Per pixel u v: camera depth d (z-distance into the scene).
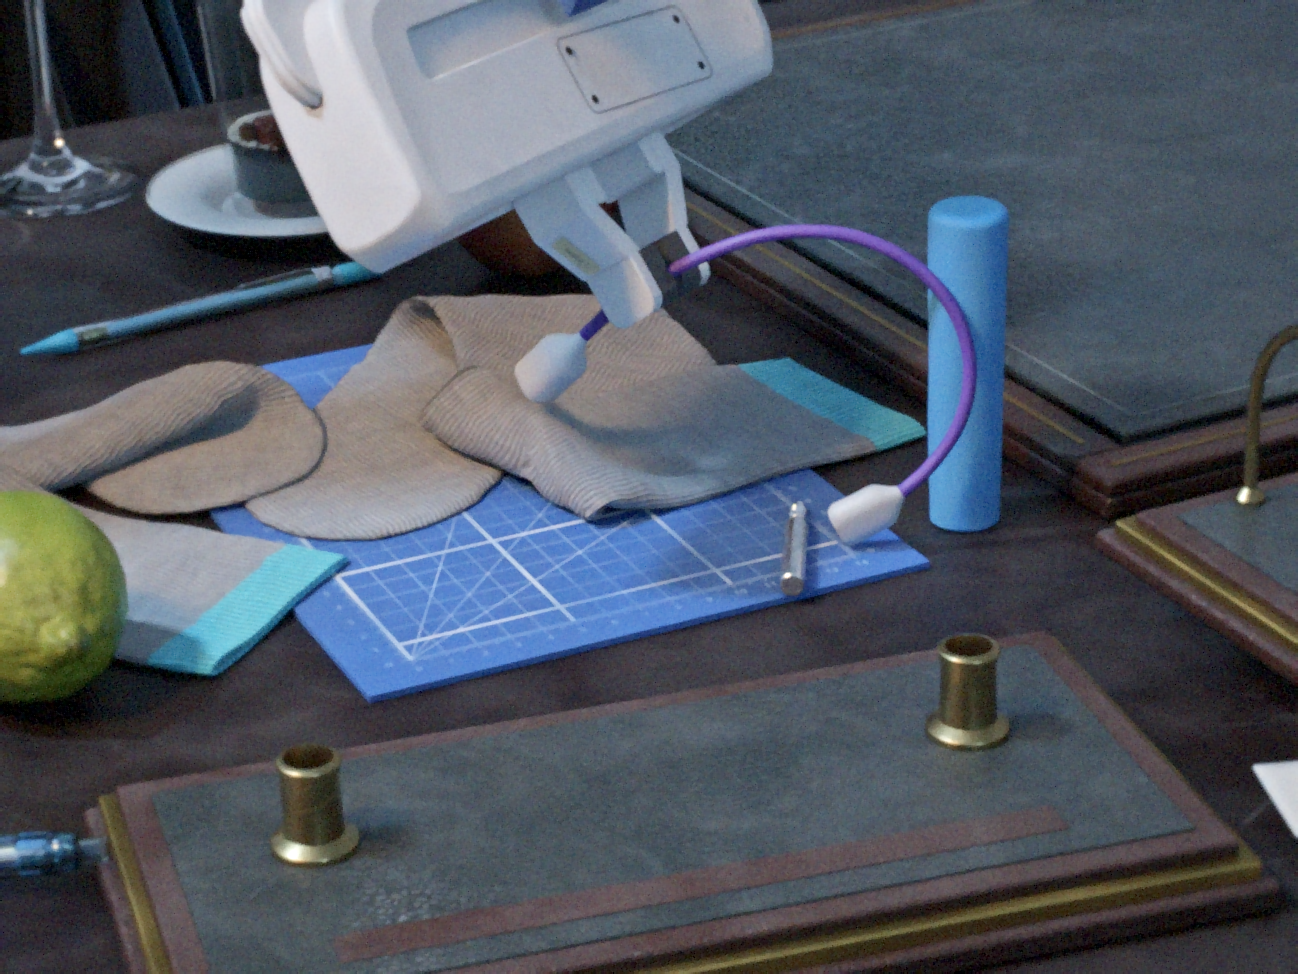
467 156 0.908
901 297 1.130
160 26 2.979
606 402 1.069
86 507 1.030
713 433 1.056
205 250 1.236
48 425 1.068
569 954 0.759
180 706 0.909
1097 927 0.784
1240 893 0.793
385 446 1.054
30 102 2.955
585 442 1.020
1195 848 0.794
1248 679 0.907
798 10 1.498
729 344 1.137
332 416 1.077
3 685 0.888
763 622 0.946
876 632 0.939
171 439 1.052
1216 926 0.794
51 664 0.883
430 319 1.136
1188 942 0.788
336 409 1.082
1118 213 1.200
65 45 3.018
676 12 1.011
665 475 1.024
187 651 0.931
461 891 0.784
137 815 0.822
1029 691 0.866
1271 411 1.039
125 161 1.331
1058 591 0.959
